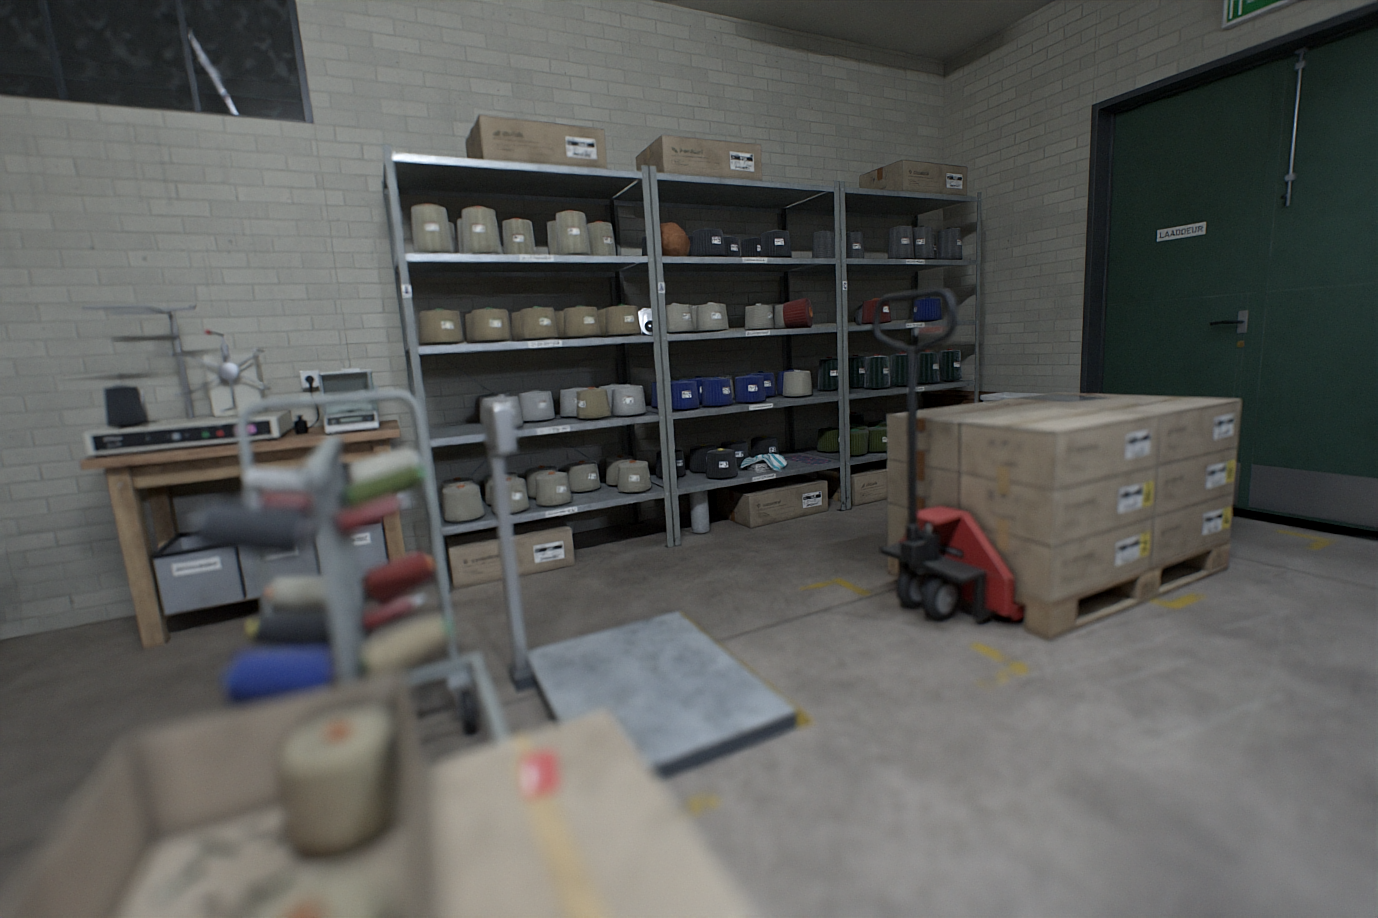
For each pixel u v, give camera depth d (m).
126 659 2.485
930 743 1.693
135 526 2.507
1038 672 2.009
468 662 1.912
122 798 0.926
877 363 4.079
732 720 1.743
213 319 2.939
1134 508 2.342
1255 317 3.375
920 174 4.017
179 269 2.861
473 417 3.515
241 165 2.916
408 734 0.966
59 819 1.595
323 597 1.630
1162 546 2.465
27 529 2.735
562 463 3.778
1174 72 3.435
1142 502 2.362
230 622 2.793
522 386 3.616
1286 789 1.456
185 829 1.019
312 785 0.930
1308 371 3.214
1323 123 3.049
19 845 1.513
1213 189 3.473
